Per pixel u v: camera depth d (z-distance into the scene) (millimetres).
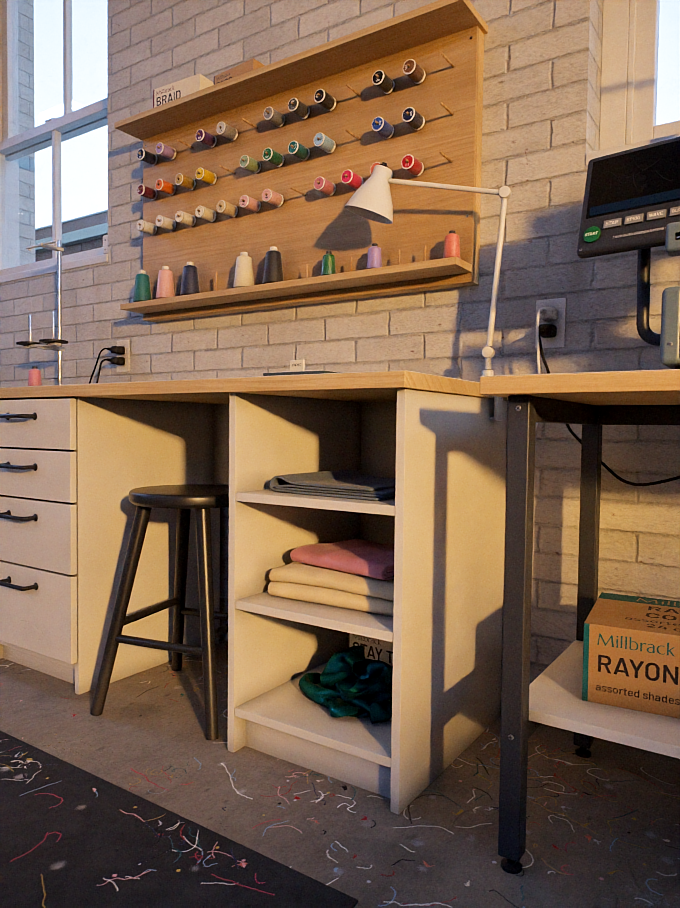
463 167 1640
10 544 1857
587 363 1535
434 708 1325
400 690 1204
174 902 976
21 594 1834
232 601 1426
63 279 2622
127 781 1316
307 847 1116
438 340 1740
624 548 1502
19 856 1076
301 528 1612
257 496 1382
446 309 1726
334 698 1412
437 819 1200
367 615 1321
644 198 1137
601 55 1614
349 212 1826
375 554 1413
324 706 1445
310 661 1662
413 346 1781
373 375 1192
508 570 1043
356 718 1387
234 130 2020
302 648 1632
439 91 1669
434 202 1685
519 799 1044
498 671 1622
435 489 1296
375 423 1799
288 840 1134
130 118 2146
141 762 1391
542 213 1583
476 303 1680
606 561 1524
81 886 1007
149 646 1582
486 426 1505
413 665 1242
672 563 1448
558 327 1564
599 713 1058
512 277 1627
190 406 2026
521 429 1025
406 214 1730
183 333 2261
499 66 1631
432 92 1680
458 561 1399
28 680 1828
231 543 1423
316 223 1888
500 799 1060
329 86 1851
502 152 1632
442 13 1567
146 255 2283
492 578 1567
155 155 2234
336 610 1354
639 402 1231
